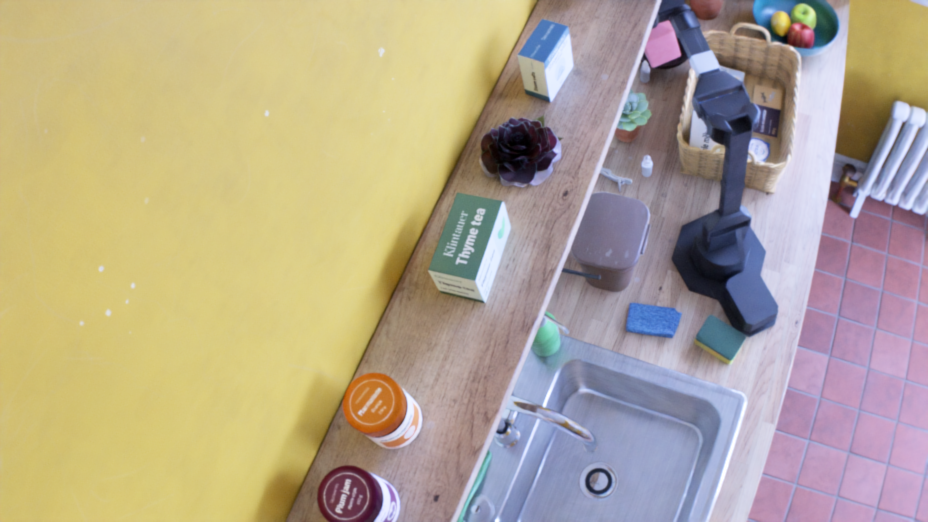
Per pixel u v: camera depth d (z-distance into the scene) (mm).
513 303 911
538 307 901
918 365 2091
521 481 1437
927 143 1894
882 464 1987
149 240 518
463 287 892
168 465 606
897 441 2004
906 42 1754
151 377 559
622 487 1486
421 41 827
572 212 951
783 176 1543
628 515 1455
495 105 1060
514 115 1044
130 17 433
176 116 506
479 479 1376
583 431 1085
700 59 1183
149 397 562
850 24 1821
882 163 2266
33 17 360
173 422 600
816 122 1586
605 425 1557
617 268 1364
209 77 526
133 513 571
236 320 653
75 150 426
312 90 660
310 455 866
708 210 1549
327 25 648
